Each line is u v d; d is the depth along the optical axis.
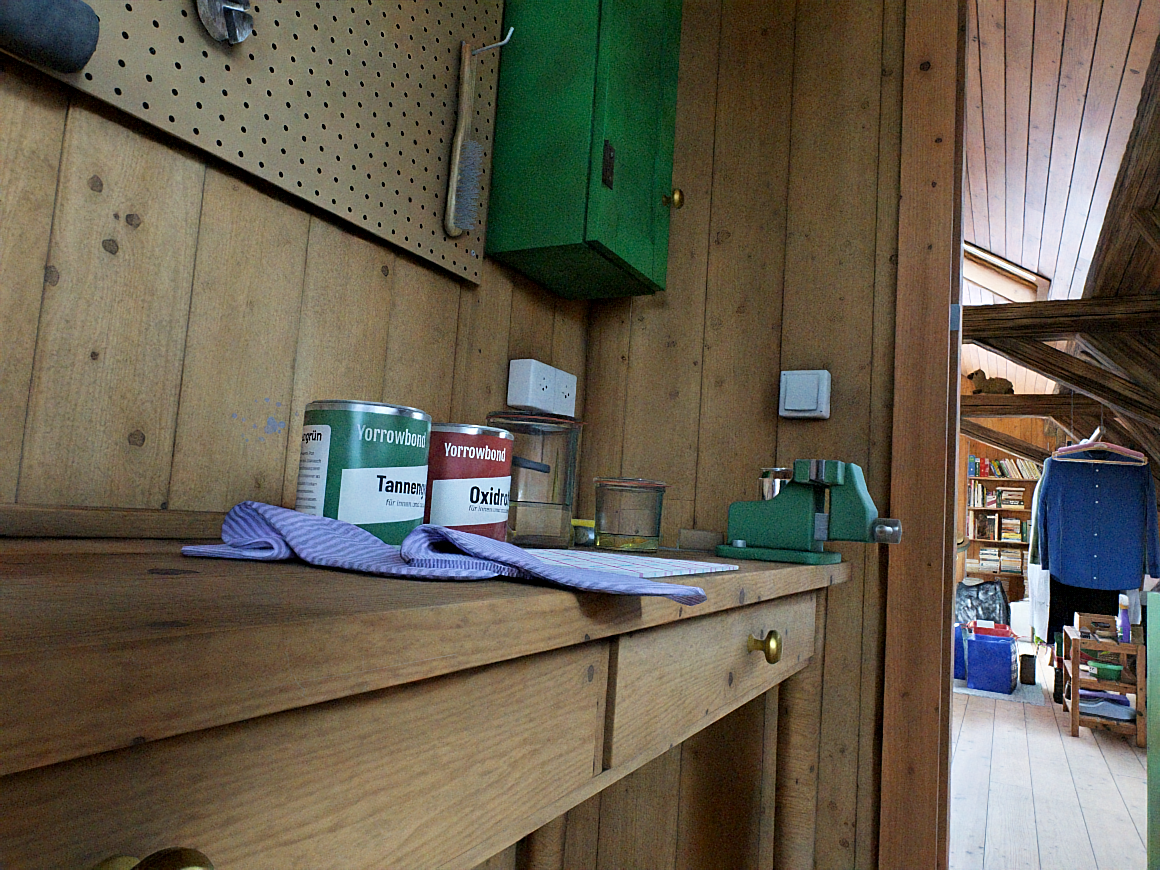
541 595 0.395
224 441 0.823
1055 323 4.058
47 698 0.191
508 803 0.432
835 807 1.234
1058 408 6.534
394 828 0.351
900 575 1.214
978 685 5.095
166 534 0.623
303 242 0.911
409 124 1.031
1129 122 2.713
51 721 0.192
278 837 0.295
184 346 0.781
